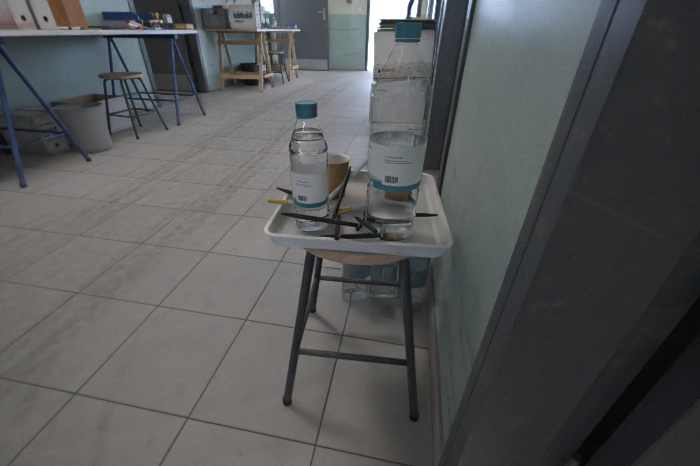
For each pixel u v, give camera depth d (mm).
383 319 1006
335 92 4606
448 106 1874
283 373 845
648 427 339
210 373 842
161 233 1411
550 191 277
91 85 2846
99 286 1119
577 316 303
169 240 1365
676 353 497
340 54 7014
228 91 4577
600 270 275
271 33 7055
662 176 228
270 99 4097
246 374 841
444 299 800
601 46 226
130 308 1034
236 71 4888
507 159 435
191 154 2292
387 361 688
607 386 361
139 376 833
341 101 4037
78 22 2091
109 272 1184
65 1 1982
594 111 224
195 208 1609
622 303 287
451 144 973
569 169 249
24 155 2236
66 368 850
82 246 1322
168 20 2701
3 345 909
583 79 243
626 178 233
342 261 539
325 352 702
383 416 754
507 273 357
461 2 1617
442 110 1891
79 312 1017
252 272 1192
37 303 1048
